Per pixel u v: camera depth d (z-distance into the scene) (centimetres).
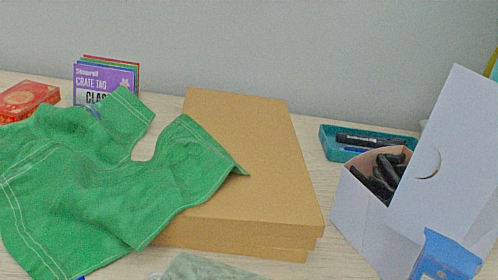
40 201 34.8
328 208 43.7
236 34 58.3
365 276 35.9
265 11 57.0
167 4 55.7
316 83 62.7
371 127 65.4
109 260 31.6
